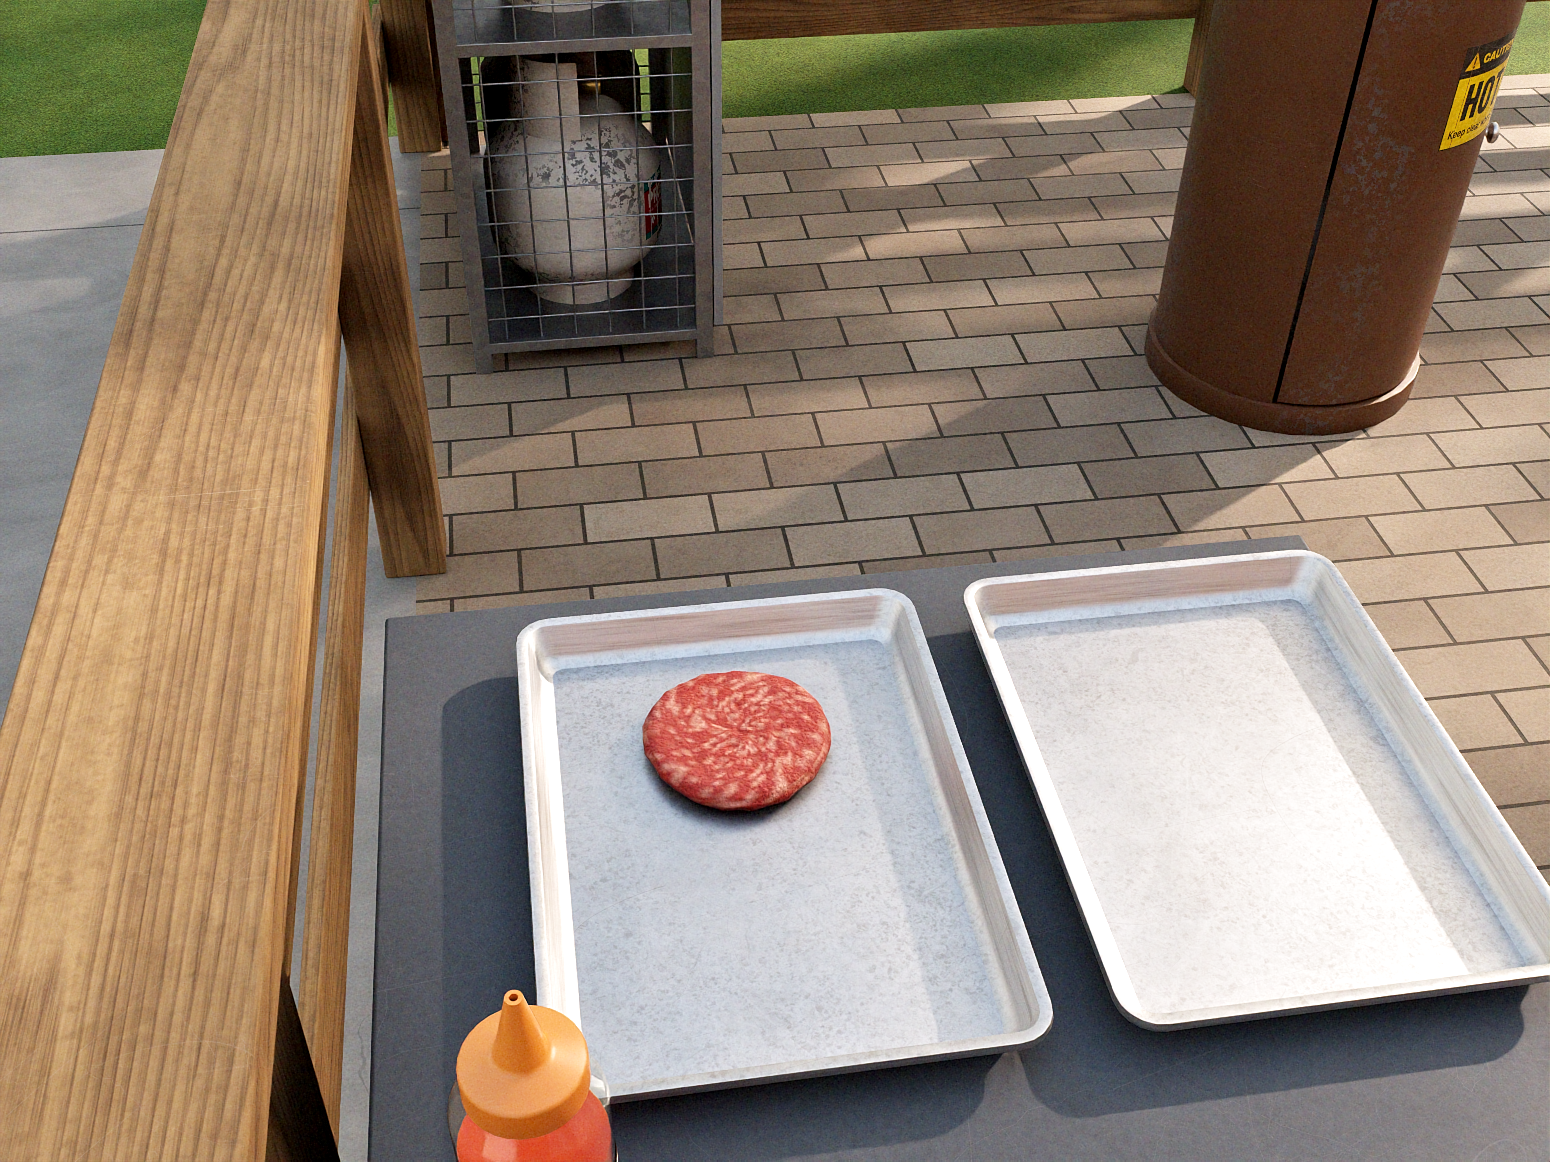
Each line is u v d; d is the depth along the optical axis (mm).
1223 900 851
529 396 2829
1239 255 2634
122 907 720
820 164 3535
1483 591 2457
